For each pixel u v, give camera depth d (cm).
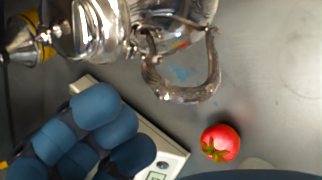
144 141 12.7
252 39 37.1
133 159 12.4
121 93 58.2
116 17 24.5
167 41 30.5
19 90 68.7
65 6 23.7
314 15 30.9
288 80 36.7
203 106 47.5
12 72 62.7
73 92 58.1
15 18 45.0
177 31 29.6
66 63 64.8
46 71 72.0
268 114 40.9
